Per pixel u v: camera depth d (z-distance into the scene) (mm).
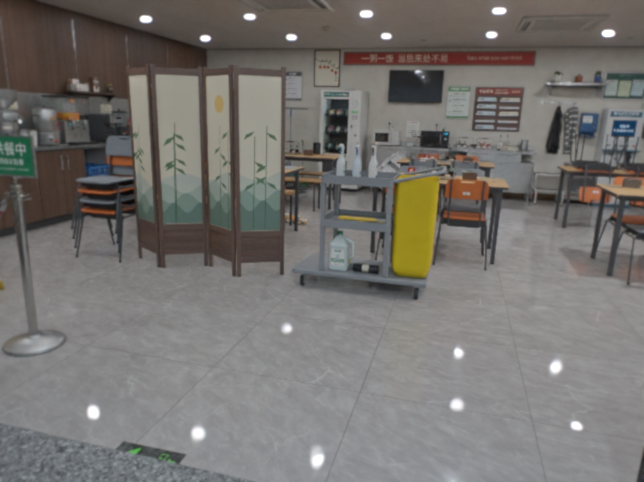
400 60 8872
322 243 3749
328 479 1839
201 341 2921
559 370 2705
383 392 2435
